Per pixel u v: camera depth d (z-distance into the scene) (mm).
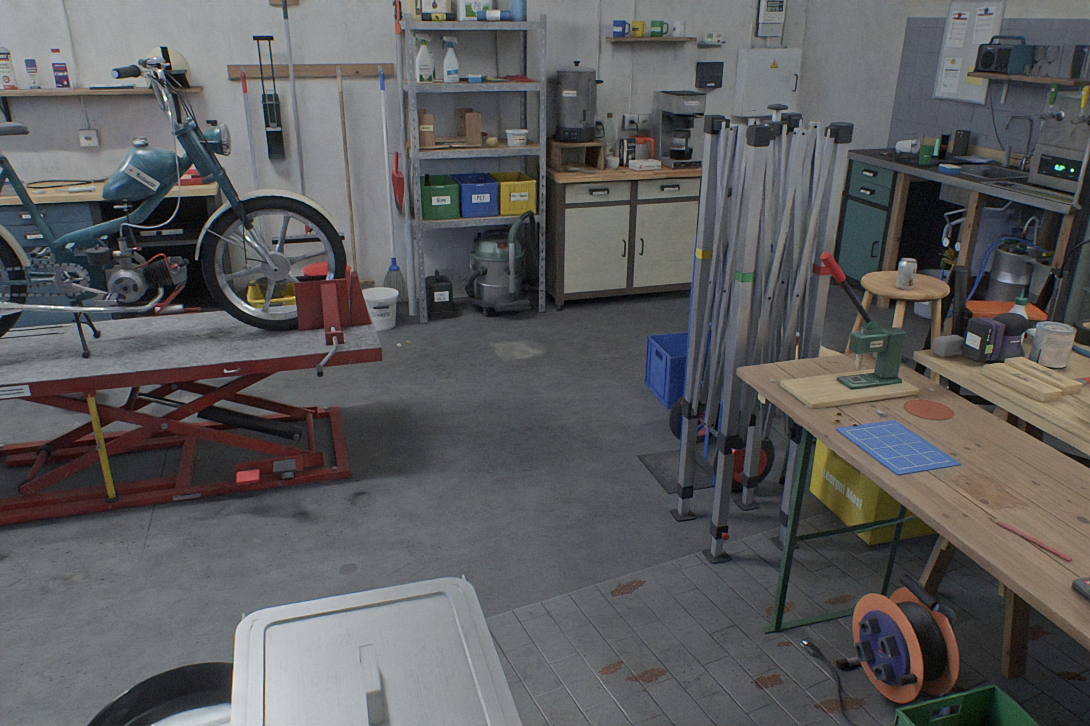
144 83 4604
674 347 4233
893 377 2372
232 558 2905
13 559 2892
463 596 1096
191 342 3283
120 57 4527
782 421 3909
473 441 3708
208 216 4507
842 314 5311
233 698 937
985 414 2230
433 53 4834
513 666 2434
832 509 3182
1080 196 3924
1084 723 2250
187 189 4412
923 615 2235
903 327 5096
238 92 4754
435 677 967
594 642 2528
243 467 3319
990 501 1831
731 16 5414
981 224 5338
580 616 2636
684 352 4259
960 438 2103
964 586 2787
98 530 3056
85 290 3098
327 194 5099
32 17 4349
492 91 5156
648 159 5273
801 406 2269
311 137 4954
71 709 2273
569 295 5311
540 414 3961
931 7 5551
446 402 4077
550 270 5371
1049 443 3723
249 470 3155
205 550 2947
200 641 2521
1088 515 1782
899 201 5144
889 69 5880
